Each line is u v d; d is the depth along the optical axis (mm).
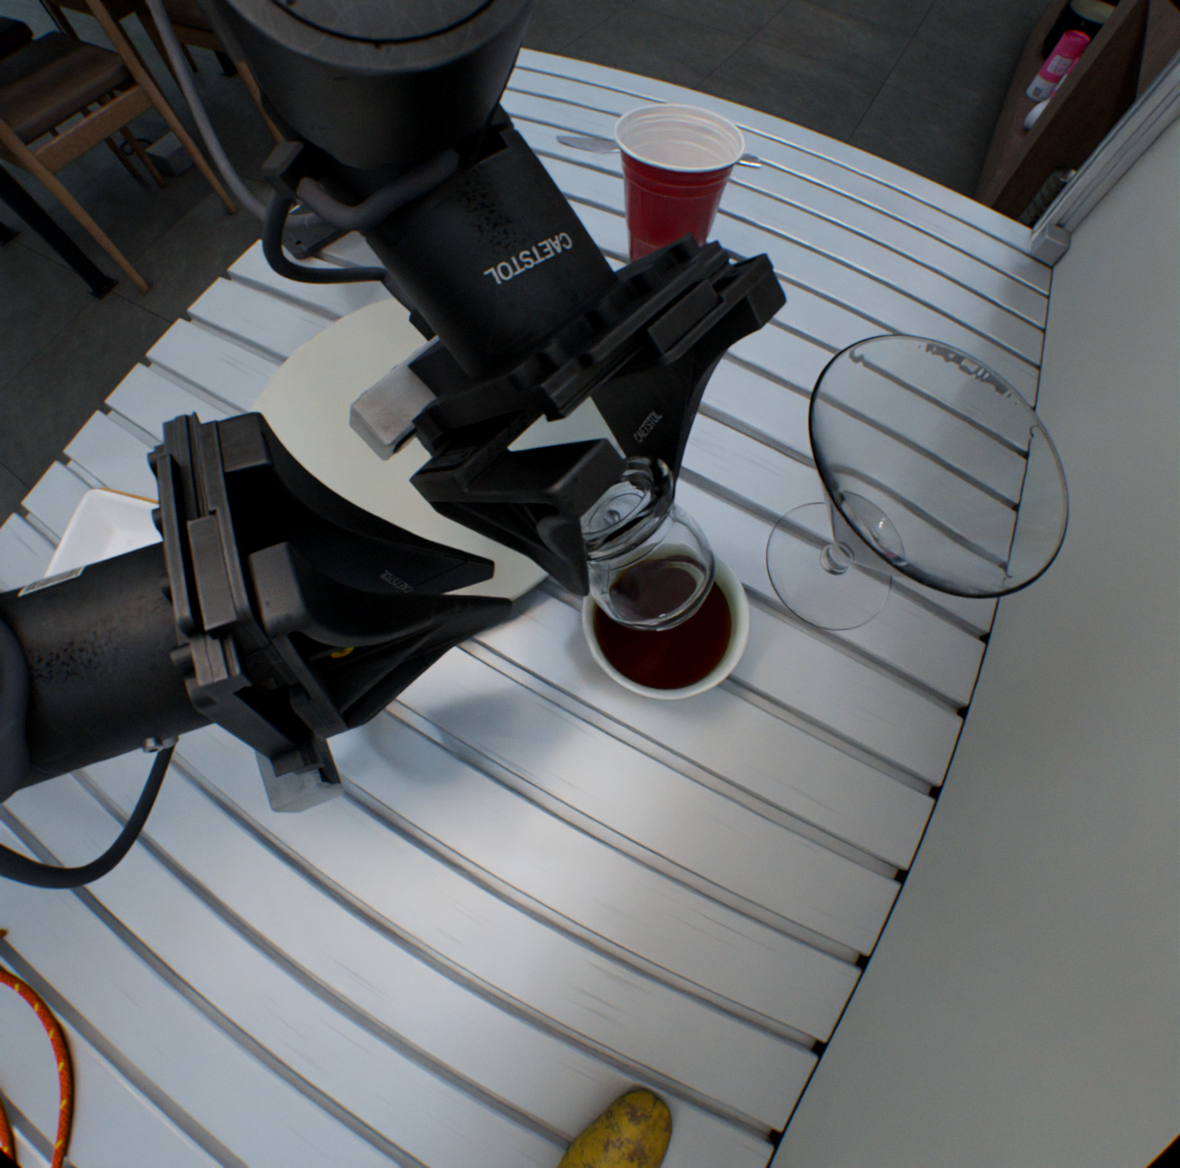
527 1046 268
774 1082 259
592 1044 278
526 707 334
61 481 388
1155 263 308
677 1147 248
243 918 288
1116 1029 142
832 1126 223
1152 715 185
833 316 438
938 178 1610
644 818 313
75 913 283
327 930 288
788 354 422
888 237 478
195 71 1893
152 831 302
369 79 70
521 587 335
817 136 537
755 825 310
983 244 483
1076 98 985
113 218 1560
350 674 185
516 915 294
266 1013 269
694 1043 268
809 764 322
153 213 1558
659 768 322
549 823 312
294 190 129
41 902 284
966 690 335
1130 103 948
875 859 312
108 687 122
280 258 171
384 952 285
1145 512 237
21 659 112
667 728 330
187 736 324
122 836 181
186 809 308
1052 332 428
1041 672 272
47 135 1760
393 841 307
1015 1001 178
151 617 127
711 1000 287
